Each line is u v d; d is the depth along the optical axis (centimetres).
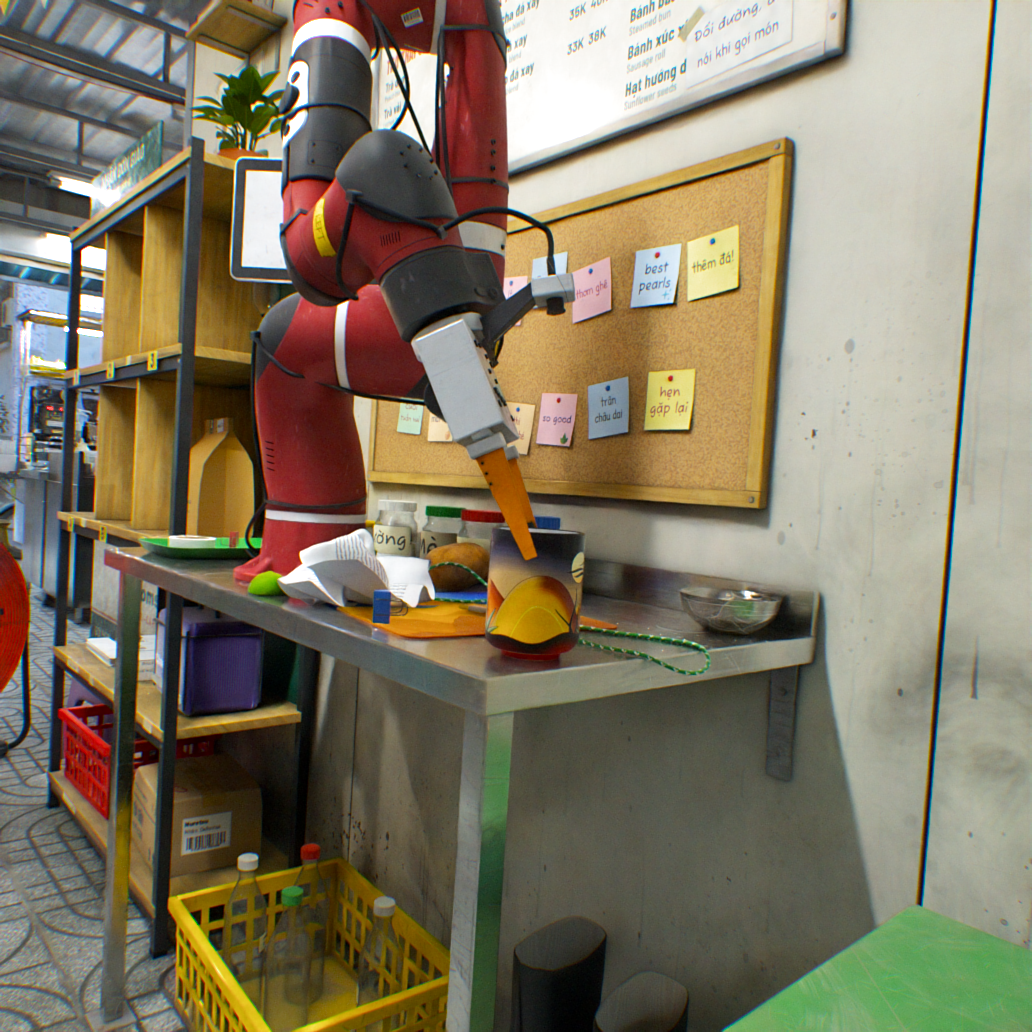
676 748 109.3
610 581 116.7
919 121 87.3
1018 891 78.7
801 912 95.4
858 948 69.9
